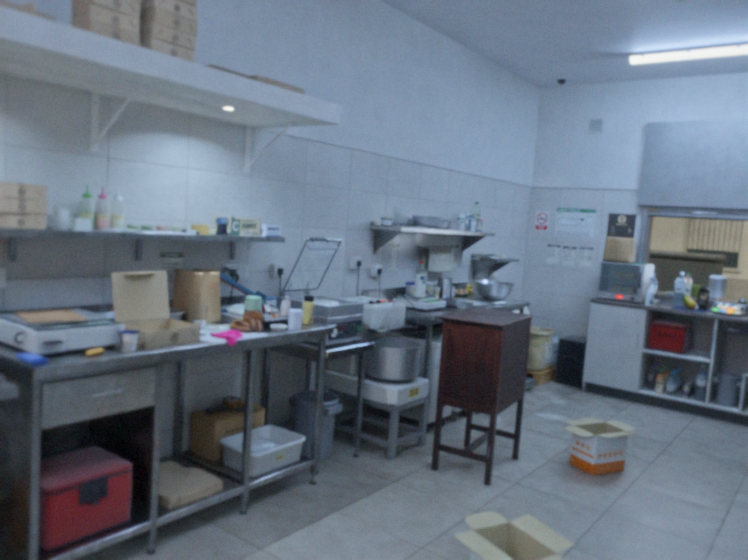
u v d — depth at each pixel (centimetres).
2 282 263.3
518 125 644.0
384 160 471.4
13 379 233.6
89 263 296.8
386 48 456.7
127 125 304.4
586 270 654.8
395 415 393.5
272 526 301.7
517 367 391.5
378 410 474.2
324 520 311.4
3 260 266.5
